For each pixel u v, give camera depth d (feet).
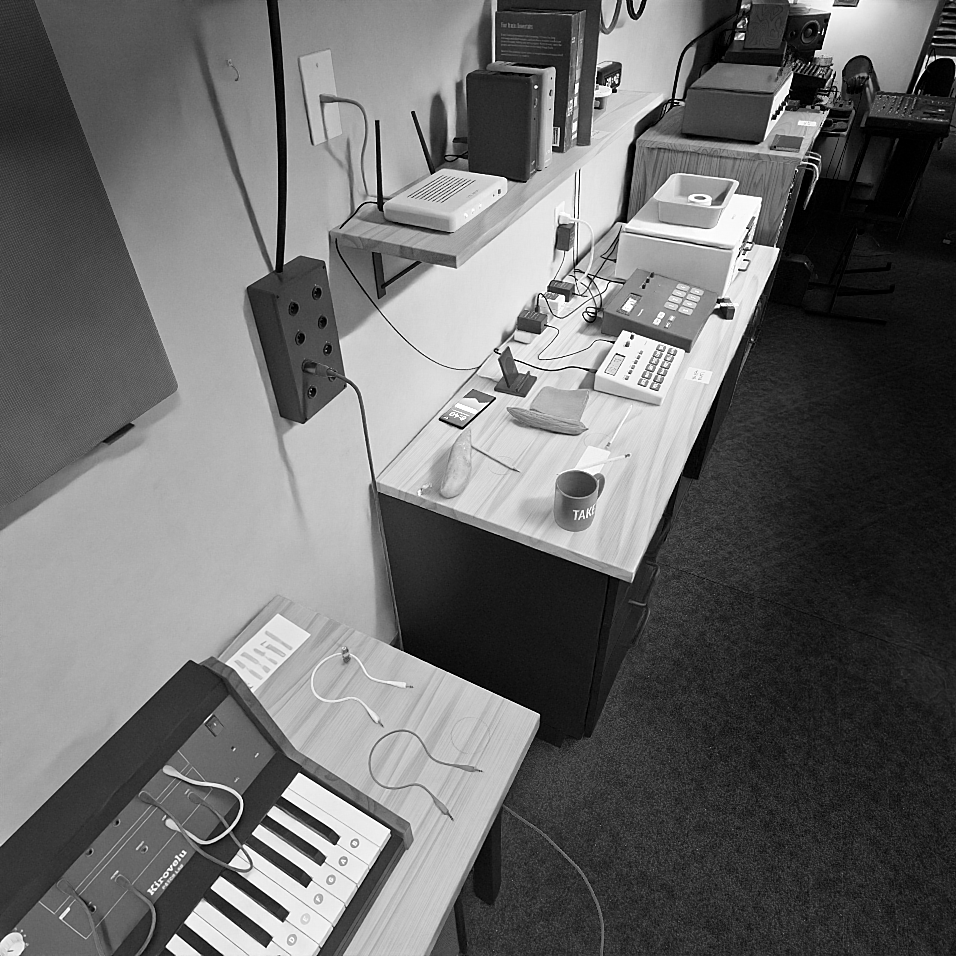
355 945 2.684
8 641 2.657
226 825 2.601
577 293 6.832
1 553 2.524
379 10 3.480
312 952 2.492
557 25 4.092
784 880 5.042
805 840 5.247
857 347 10.618
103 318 2.428
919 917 4.845
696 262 6.547
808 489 8.214
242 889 2.622
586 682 5.036
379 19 3.500
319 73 3.212
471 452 4.975
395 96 3.801
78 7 2.210
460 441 4.766
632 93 5.733
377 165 3.538
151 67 2.489
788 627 6.725
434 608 5.427
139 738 2.586
